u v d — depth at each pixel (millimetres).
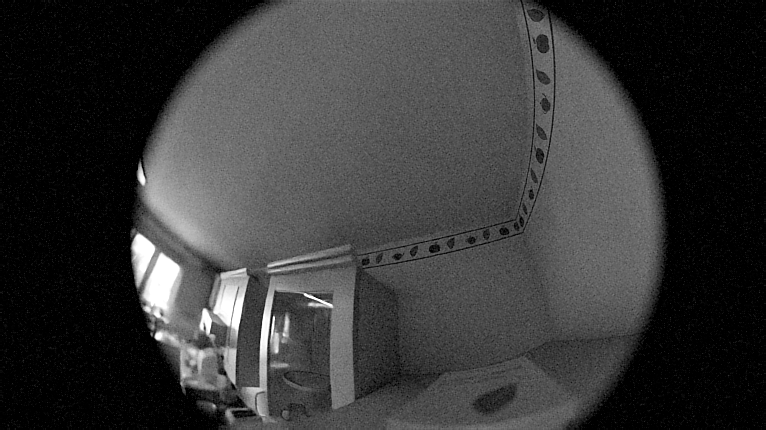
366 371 287
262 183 474
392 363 424
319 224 710
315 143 399
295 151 405
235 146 302
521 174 494
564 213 286
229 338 405
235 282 687
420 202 631
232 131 252
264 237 777
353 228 745
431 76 259
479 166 489
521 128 340
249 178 436
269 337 358
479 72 226
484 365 357
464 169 505
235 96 162
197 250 1003
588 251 192
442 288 625
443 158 474
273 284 501
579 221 222
